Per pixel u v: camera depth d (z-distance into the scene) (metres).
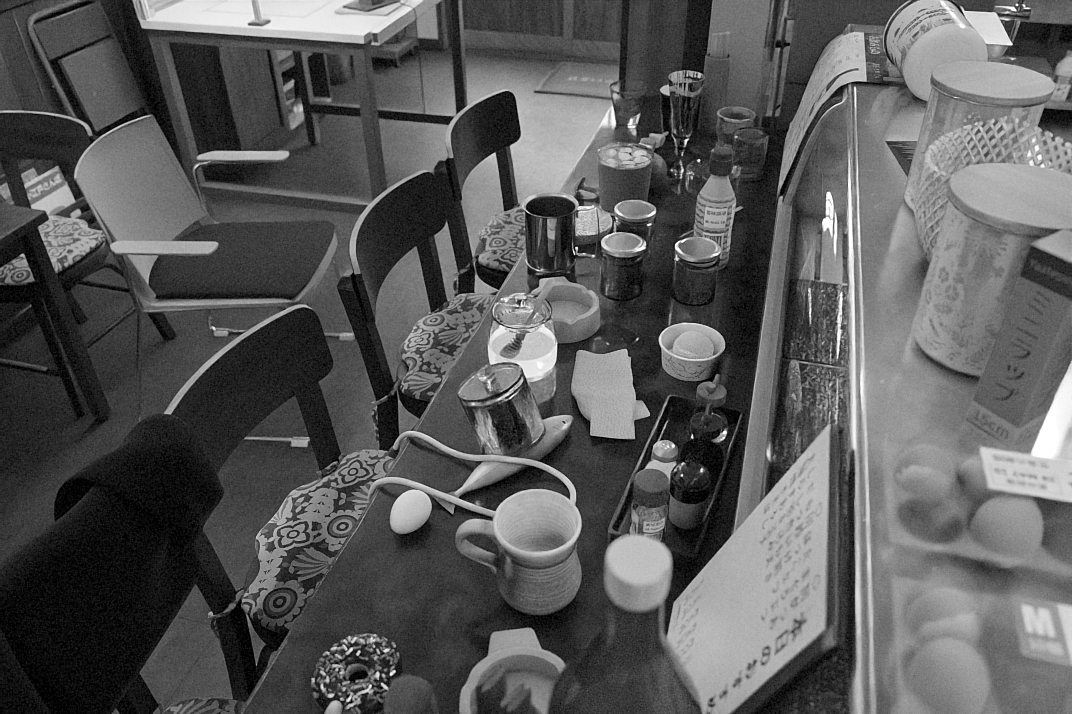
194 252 2.133
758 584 0.713
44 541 0.981
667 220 1.642
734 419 1.145
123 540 1.053
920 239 0.924
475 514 1.032
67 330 2.436
